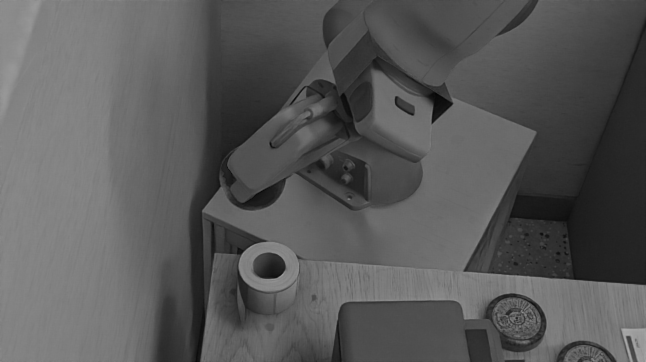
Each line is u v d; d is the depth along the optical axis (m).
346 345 1.102
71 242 0.764
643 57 1.900
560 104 2.084
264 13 1.935
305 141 0.822
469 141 1.727
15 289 0.616
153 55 1.109
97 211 0.857
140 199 1.095
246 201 0.937
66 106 0.714
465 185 1.665
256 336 1.243
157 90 1.161
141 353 1.196
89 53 0.777
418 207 1.630
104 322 0.932
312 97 0.862
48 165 0.675
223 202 1.608
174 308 1.518
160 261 1.308
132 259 1.071
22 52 0.406
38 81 0.633
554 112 2.101
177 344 1.602
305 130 0.825
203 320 2.023
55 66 0.673
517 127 1.755
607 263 2.020
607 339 1.277
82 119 0.770
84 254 0.817
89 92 0.788
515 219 2.342
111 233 0.933
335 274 1.309
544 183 2.267
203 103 1.726
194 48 1.518
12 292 0.610
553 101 2.078
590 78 2.027
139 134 1.053
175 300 1.523
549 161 2.213
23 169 0.613
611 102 2.074
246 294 1.248
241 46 1.999
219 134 2.133
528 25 1.932
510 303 1.280
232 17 1.945
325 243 1.573
